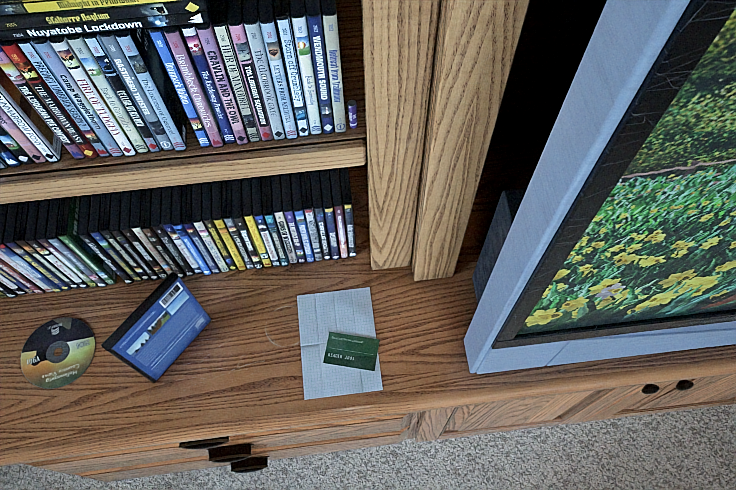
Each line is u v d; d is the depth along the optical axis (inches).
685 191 19.93
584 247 23.11
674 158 17.93
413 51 23.82
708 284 28.86
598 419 62.82
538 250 22.52
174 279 34.40
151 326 35.04
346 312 41.30
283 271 42.69
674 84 14.34
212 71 25.09
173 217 36.13
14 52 23.13
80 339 40.78
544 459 64.41
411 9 21.93
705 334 36.57
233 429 38.37
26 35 22.57
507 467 64.12
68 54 23.42
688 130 16.67
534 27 38.53
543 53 40.77
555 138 19.30
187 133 30.04
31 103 25.71
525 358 36.82
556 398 49.16
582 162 17.44
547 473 63.83
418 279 41.95
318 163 30.09
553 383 39.11
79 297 42.11
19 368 40.08
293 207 36.29
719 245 24.55
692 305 31.66
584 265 24.79
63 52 23.30
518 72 42.17
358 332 40.69
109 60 24.06
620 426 65.72
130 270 40.81
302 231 38.61
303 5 23.36
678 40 13.01
